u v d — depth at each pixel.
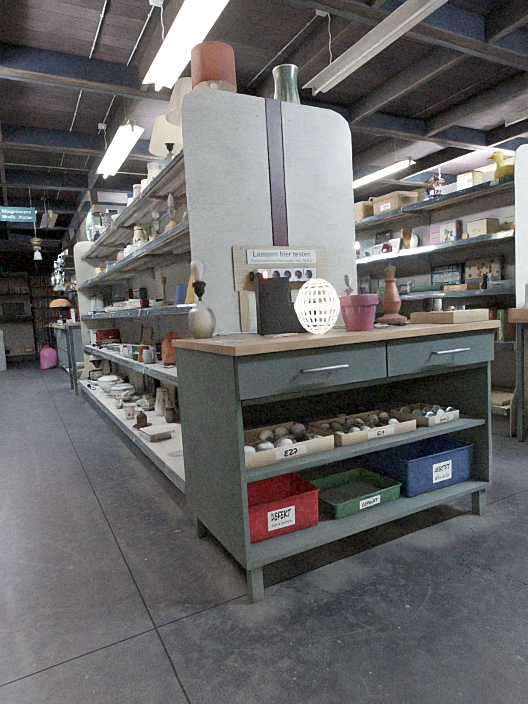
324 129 2.158
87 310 5.498
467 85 4.854
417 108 5.364
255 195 2.012
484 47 3.730
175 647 1.265
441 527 1.837
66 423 4.081
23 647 1.300
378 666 1.157
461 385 1.980
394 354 1.600
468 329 1.738
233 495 1.436
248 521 1.392
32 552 1.833
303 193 2.124
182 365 1.767
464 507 1.999
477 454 1.942
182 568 1.654
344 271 2.255
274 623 1.337
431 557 1.629
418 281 4.057
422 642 1.229
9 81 4.224
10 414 4.633
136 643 1.289
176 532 1.928
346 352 1.503
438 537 1.762
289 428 1.832
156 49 3.601
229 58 2.005
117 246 4.646
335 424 1.813
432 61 4.135
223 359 1.402
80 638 1.323
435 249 3.385
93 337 5.348
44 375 7.792
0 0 3.159
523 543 1.684
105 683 1.154
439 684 1.092
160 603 1.461
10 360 10.877
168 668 1.191
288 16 3.521
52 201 8.426
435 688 1.081
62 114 4.968
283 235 2.087
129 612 1.426
